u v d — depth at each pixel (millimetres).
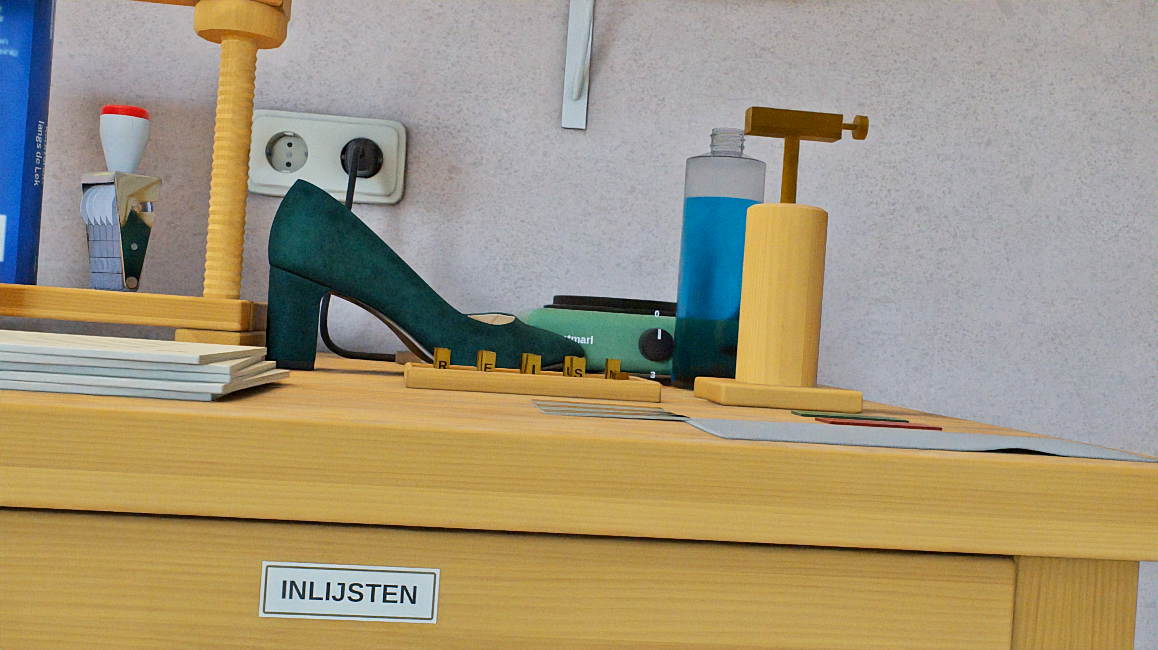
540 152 1179
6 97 809
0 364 483
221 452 444
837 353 1216
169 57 1136
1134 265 1253
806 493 471
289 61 1150
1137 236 1253
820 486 471
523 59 1176
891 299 1222
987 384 1235
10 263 809
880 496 474
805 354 735
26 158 811
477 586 477
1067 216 1244
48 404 438
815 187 1212
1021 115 1237
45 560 458
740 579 490
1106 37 1248
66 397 462
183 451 442
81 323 1128
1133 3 1251
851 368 1217
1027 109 1238
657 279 1193
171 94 1137
